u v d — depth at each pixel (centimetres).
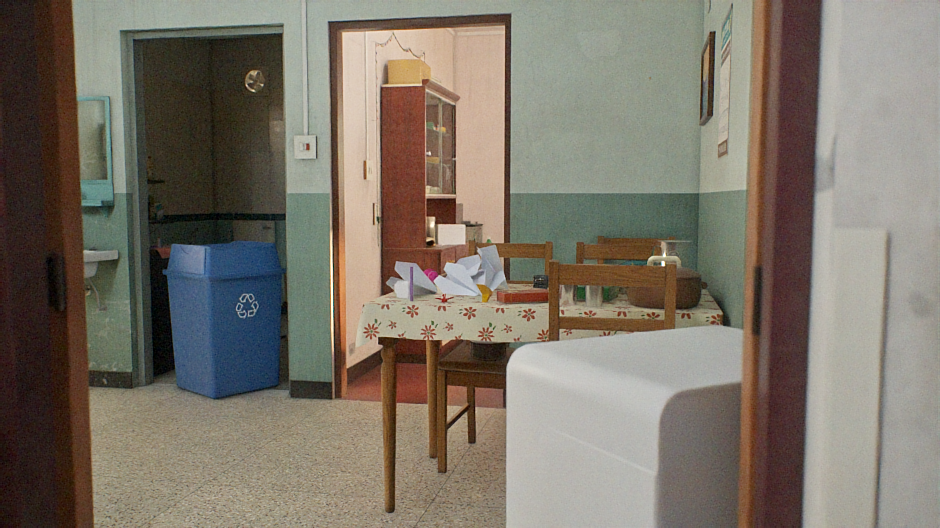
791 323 84.6
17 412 105.6
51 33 110.6
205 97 785.3
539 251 356.6
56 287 111.5
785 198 83.6
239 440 375.9
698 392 106.6
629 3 401.4
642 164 406.8
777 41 84.0
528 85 415.1
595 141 410.6
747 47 225.4
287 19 438.8
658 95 402.3
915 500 76.0
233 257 452.3
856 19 73.6
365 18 429.8
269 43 780.0
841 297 75.3
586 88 409.2
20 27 104.9
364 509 292.8
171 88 728.7
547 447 125.5
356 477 326.3
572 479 120.1
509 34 417.9
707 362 122.5
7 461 106.2
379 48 535.9
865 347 75.2
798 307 84.3
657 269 240.9
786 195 83.6
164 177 720.5
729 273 258.5
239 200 799.8
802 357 84.6
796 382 85.0
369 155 520.4
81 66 466.9
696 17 395.5
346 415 419.0
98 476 327.7
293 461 346.0
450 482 320.6
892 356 75.4
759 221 93.7
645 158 406.2
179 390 473.2
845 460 76.4
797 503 86.0
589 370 119.6
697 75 397.7
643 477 106.0
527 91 415.5
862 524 76.6
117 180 468.5
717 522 110.2
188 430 392.0
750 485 96.5
